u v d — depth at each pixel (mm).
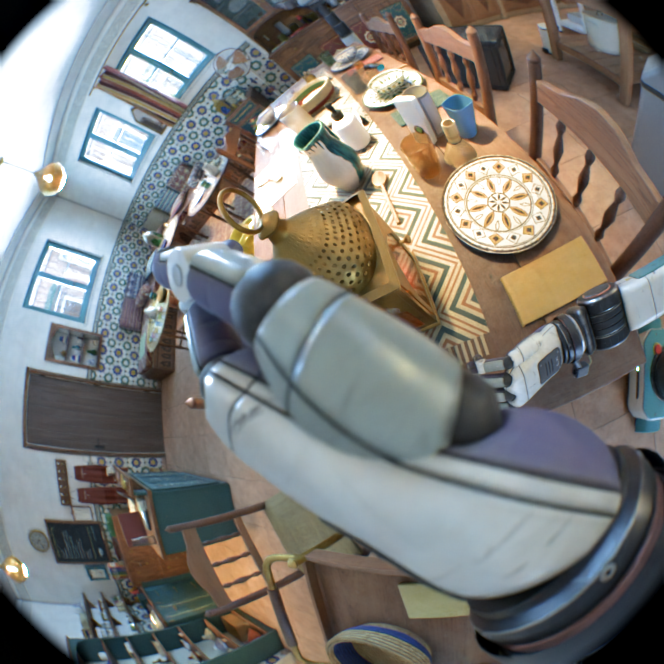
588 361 261
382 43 819
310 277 56
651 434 380
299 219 268
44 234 2108
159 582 1561
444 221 469
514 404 244
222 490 1784
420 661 144
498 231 388
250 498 1677
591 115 168
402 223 528
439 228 471
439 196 484
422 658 151
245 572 1548
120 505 2013
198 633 998
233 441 52
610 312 180
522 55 887
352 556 367
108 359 2731
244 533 819
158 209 3530
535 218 337
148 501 1264
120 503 1994
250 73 1783
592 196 702
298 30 1450
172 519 1326
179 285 68
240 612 1414
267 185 951
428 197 501
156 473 2140
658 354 351
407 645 186
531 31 764
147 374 2993
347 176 570
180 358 2942
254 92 2188
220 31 1393
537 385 236
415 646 182
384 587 303
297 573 761
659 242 438
